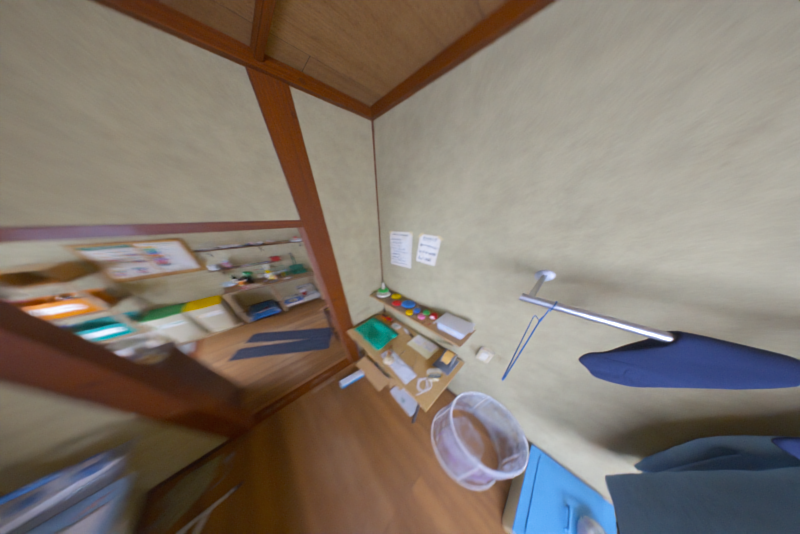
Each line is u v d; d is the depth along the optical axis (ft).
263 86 1.754
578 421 2.381
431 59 1.696
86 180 1.391
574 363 2.080
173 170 1.644
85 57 1.192
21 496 1.708
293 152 2.155
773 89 0.846
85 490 1.816
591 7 1.072
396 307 3.746
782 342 1.109
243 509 2.892
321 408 4.390
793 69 0.804
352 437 3.817
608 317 1.081
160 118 1.478
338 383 5.035
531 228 1.792
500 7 1.266
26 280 4.291
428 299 3.593
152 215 1.684
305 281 10.093
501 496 3.011
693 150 1.043
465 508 2.891
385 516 2.818
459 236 2.429
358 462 3.432
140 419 2.423
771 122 0.877
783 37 0.792
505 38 1.365
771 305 1.082
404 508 2.894
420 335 4.331
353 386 4.945
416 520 2.780
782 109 0.850
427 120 2.051
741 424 1.376
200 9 1.278
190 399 2.813
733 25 0.846
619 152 1.227
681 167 1.092
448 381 3.141
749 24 0.824
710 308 1.243
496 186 1.848
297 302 8.984
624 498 1.744
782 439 0.816
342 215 3.014
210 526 2.736
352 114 2.405
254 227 2.256
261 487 3.125
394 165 2.691
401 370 3.361
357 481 3.189
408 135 2.306
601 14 1.060
